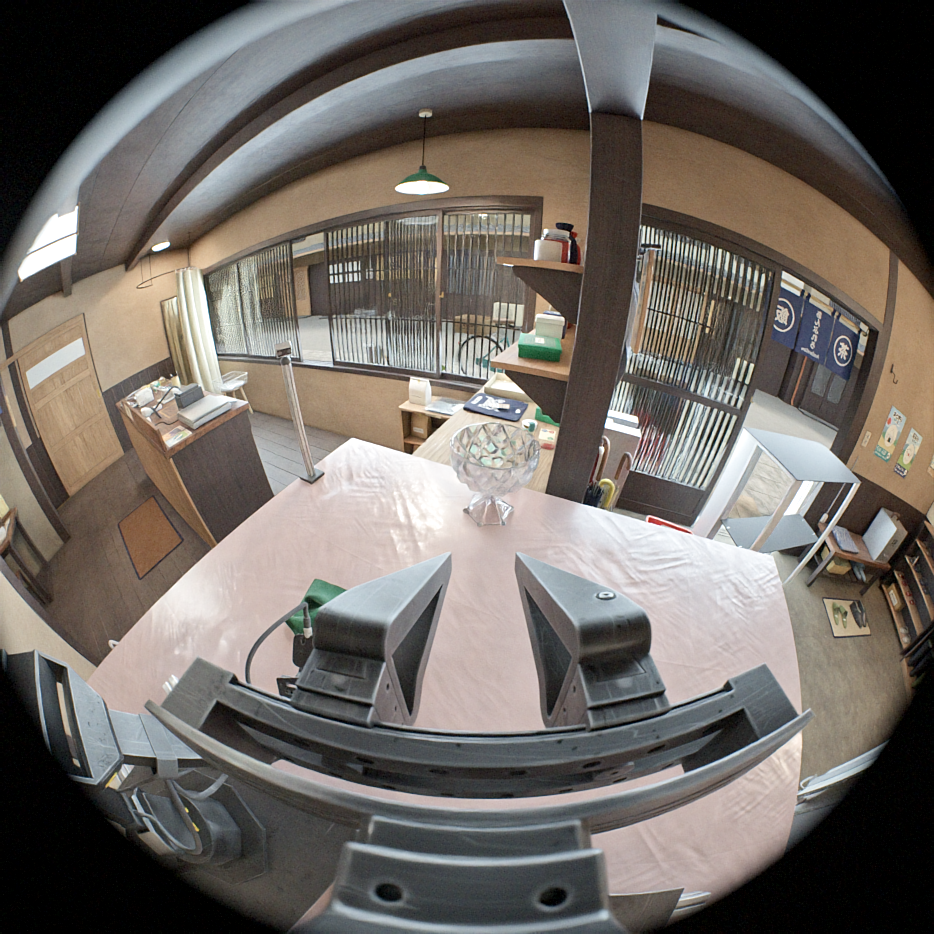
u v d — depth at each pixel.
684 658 0.446
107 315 1.729
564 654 0.090
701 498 1.831
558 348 0.895
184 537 1.660
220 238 2.196
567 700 0.062
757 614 0.485
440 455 1.224
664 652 0.467
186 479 1.186
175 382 1.747
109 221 0.653
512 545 0.723
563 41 0.248
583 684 0.053
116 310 1.834
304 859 0.122
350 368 2.444
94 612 0.886
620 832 0.188
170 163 0.563
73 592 0.884
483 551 0.706
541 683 0.086
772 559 0.616
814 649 0.879
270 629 0.290
